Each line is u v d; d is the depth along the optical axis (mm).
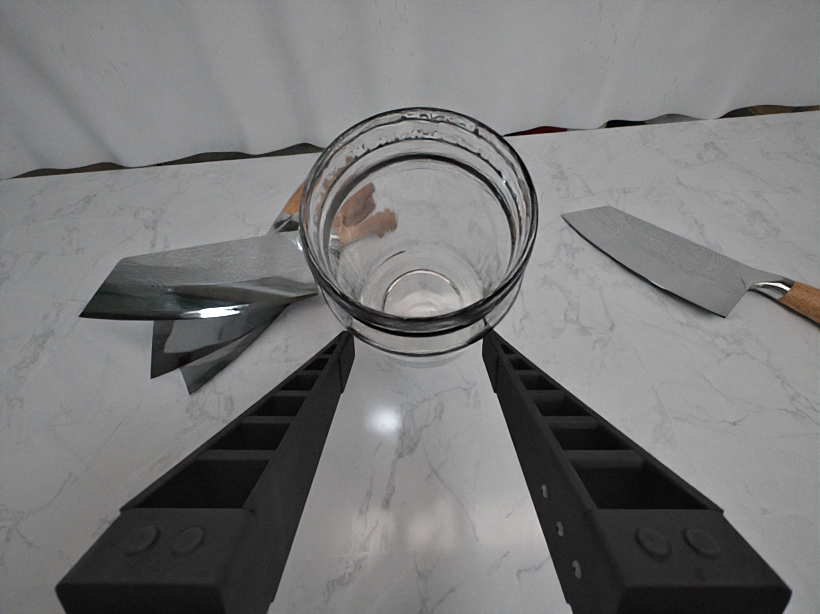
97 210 493
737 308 350
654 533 55
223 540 55
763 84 550
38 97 484
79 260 435
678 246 391
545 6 434
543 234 424
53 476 286
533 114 548
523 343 338
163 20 426
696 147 517
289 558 246
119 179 537
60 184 536
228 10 420
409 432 293
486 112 527
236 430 84
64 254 442
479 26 443
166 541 55
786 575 228
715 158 498
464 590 231
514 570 236
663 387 306
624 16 442
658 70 508
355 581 237
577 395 305
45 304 395
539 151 529
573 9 447
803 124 539
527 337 341
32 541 259
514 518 254
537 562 238
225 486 76
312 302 379
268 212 473
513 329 347
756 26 464
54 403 323
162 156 553
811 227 411
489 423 295
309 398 96
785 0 439
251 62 466
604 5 437
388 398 311
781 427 282
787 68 535
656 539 54
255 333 347
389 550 246
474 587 232
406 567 240
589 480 74
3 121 502
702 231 415
